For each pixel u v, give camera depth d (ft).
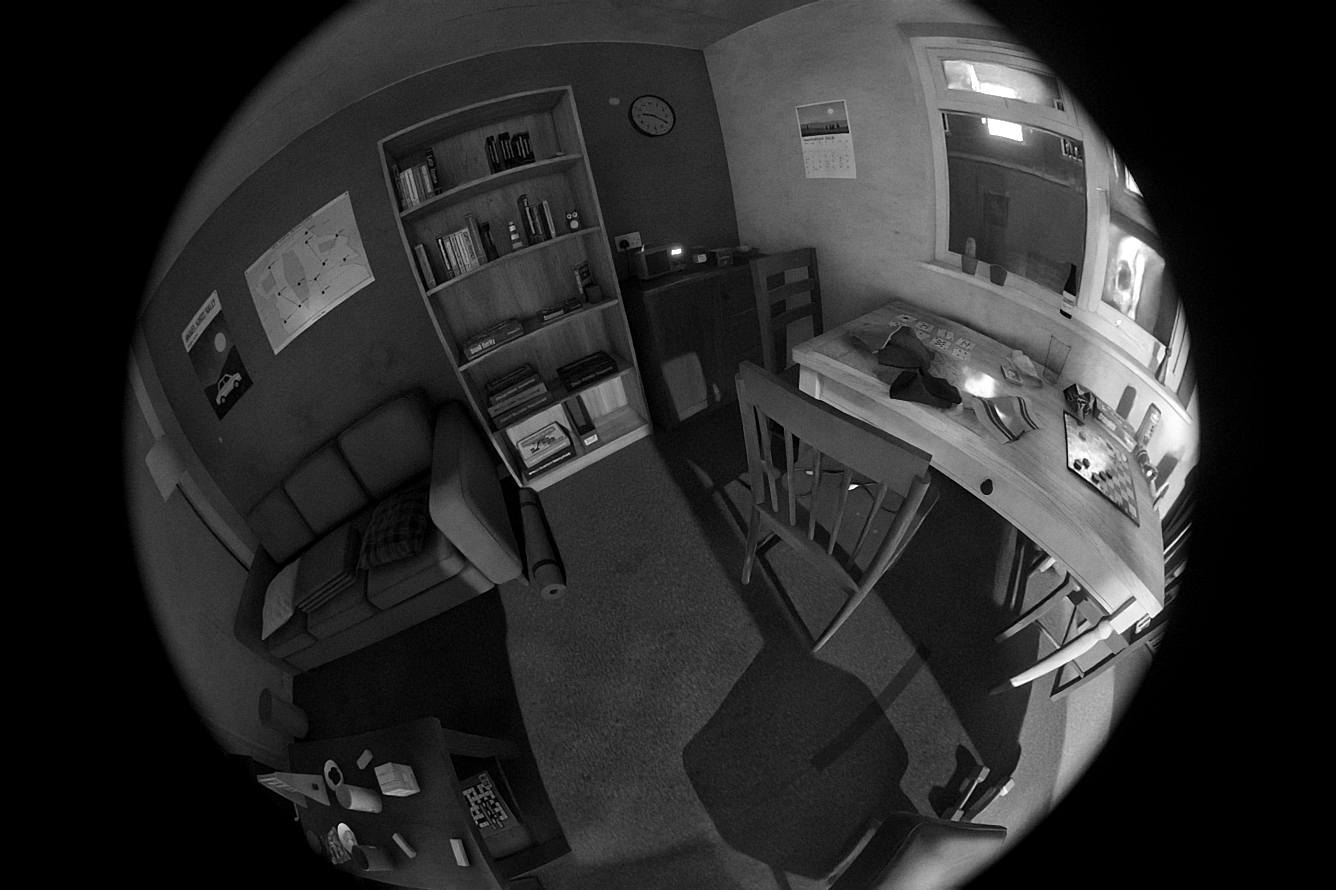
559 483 5.724
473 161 3.122
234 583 2.023
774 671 2.809
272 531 2.751
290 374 2.925
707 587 3.794
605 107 3.546
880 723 1.969
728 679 2.856
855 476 2.793
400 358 4.103
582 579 4.165
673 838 1.484
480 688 2.967
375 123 1.871
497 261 3.534
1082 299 1.316
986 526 3.156
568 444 5.632
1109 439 0.928
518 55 2.285
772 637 3.122
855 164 3.130
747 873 1.003
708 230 5.763
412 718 2.479
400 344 4.007
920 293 3.501
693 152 4.690
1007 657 1.738
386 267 3.313
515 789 1.930
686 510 4.794
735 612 3.464
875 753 1.727
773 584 3.631
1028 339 2.201
